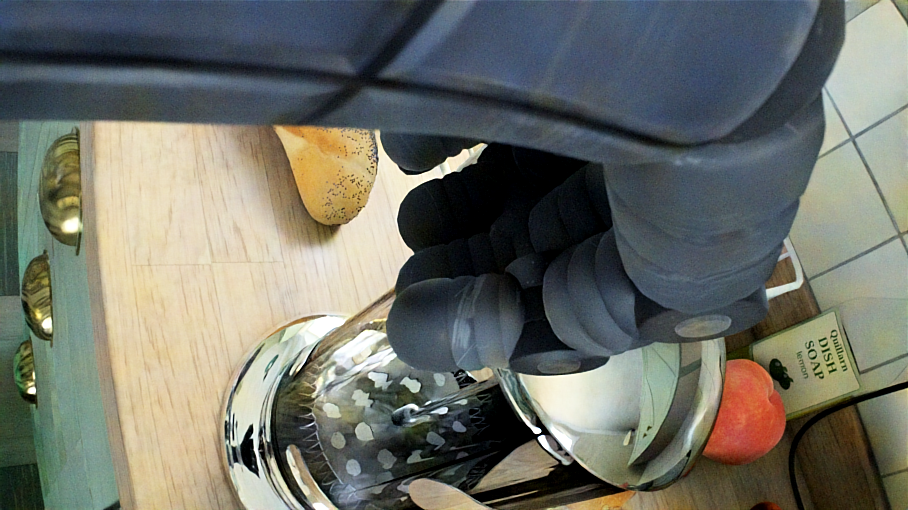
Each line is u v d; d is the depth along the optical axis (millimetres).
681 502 441
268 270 311
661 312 57
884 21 539
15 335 952
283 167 345
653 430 154
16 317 965
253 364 275
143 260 270
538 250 90
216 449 255
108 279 255
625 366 151
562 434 150
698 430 166
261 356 279
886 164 548
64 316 463
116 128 287
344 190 329
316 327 303
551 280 71
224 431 256
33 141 719
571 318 68
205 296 283
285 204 336
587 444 150
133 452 231
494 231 97
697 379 162
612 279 64
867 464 542
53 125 541
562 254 72
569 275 69
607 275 64
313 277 327
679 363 158
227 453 252
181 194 297
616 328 66
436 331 75
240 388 267
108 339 246
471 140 115
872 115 556
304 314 309
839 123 583
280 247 322
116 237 266
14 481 853
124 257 264
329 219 333
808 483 588
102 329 254
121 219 271
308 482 236
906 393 530
